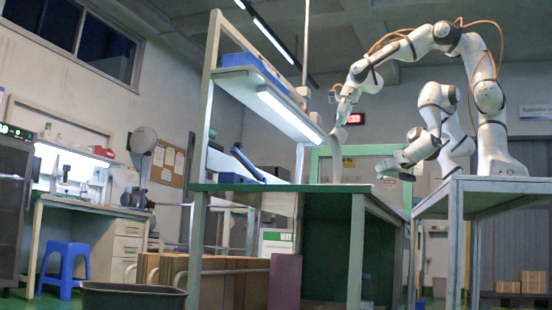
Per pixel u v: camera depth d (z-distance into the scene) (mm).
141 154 4835
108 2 4600
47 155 3896
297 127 2673
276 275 2240
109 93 4666
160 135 5516
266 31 4987
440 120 2033
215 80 1925
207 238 6730
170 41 5694
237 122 7453
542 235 5647
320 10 4811
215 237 6722
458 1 4216
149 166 5311
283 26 5139
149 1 5254
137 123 5106
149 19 4731
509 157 1486
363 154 3156
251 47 2310
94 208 3579
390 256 2711
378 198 1652
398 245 2640
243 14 5222
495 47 5660
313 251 2917
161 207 5521
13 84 3532
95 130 4419
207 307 2076
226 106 7105
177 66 5850
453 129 2256
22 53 3605
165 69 5604
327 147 3276
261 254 4436
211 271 2058
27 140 3074
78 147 3977
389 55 1809
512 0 4038
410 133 1938
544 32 5062
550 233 5593
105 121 4615
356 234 1527
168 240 5642
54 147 3669
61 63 4032
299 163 3007
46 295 3347
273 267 2264
